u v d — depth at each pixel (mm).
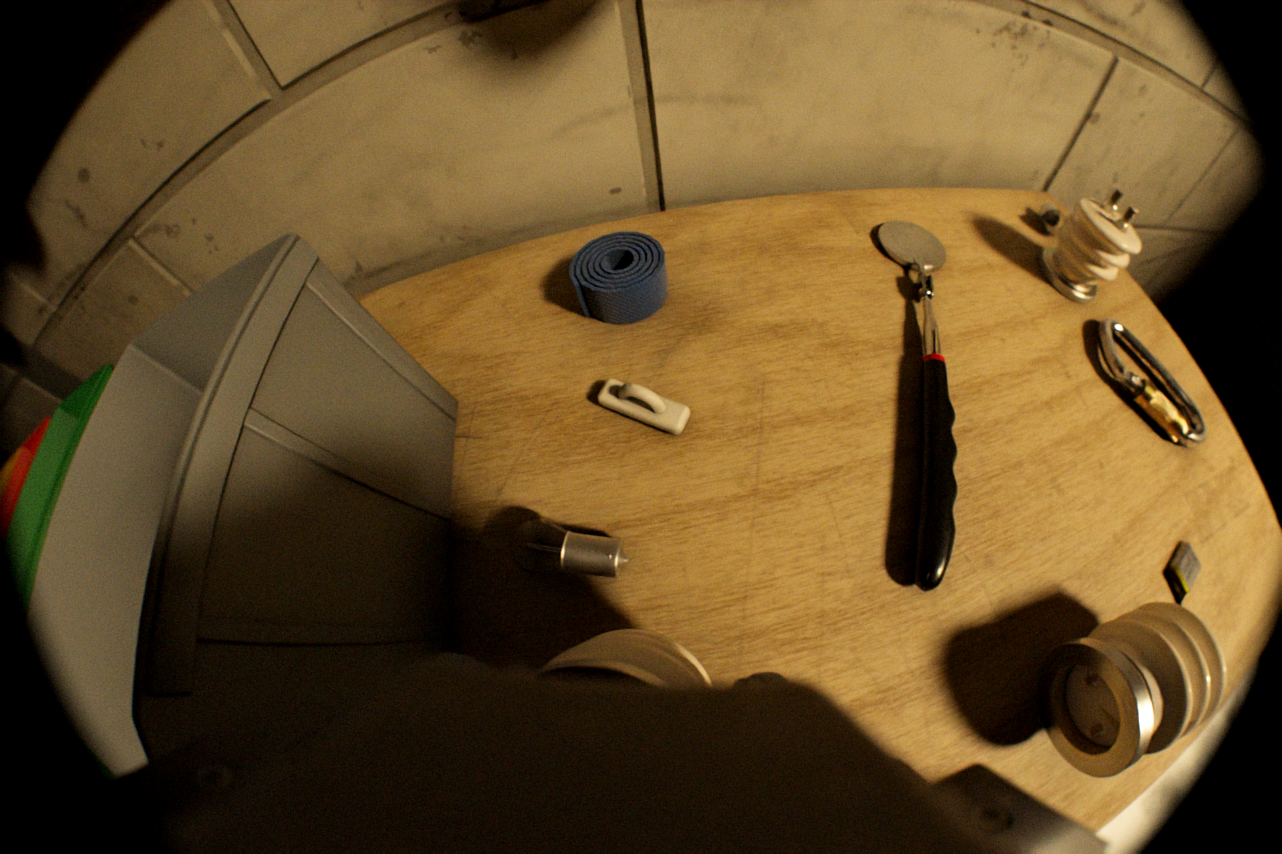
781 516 148
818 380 176
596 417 180
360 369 119
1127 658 62
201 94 109
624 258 206
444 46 150
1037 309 181
